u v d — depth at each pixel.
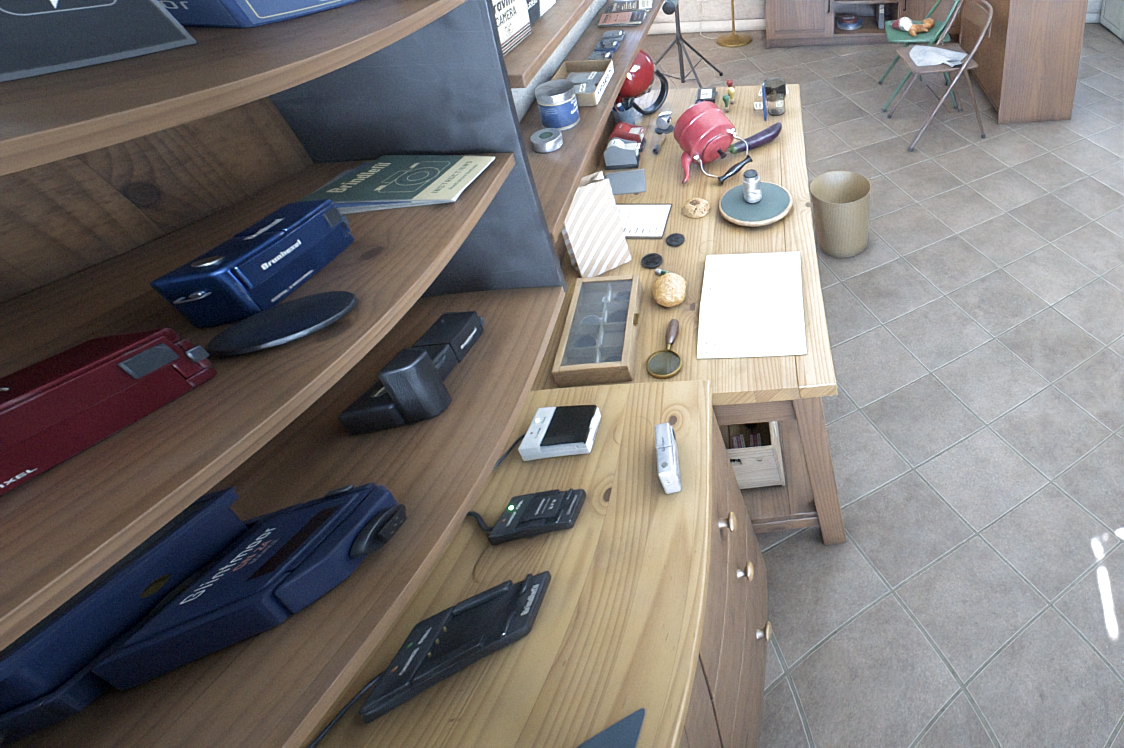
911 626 1.394
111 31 0.429
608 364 1.118
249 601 0.506
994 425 2.075
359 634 0.515
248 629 0.515
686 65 4.356
